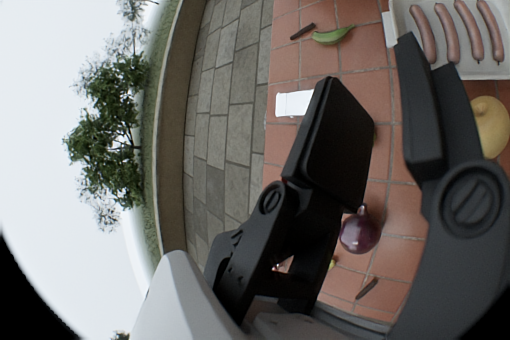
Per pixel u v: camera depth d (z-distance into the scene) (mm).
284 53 460
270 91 477
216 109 2179
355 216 250
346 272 270
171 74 2656
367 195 284
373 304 205
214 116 2195
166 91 2597
